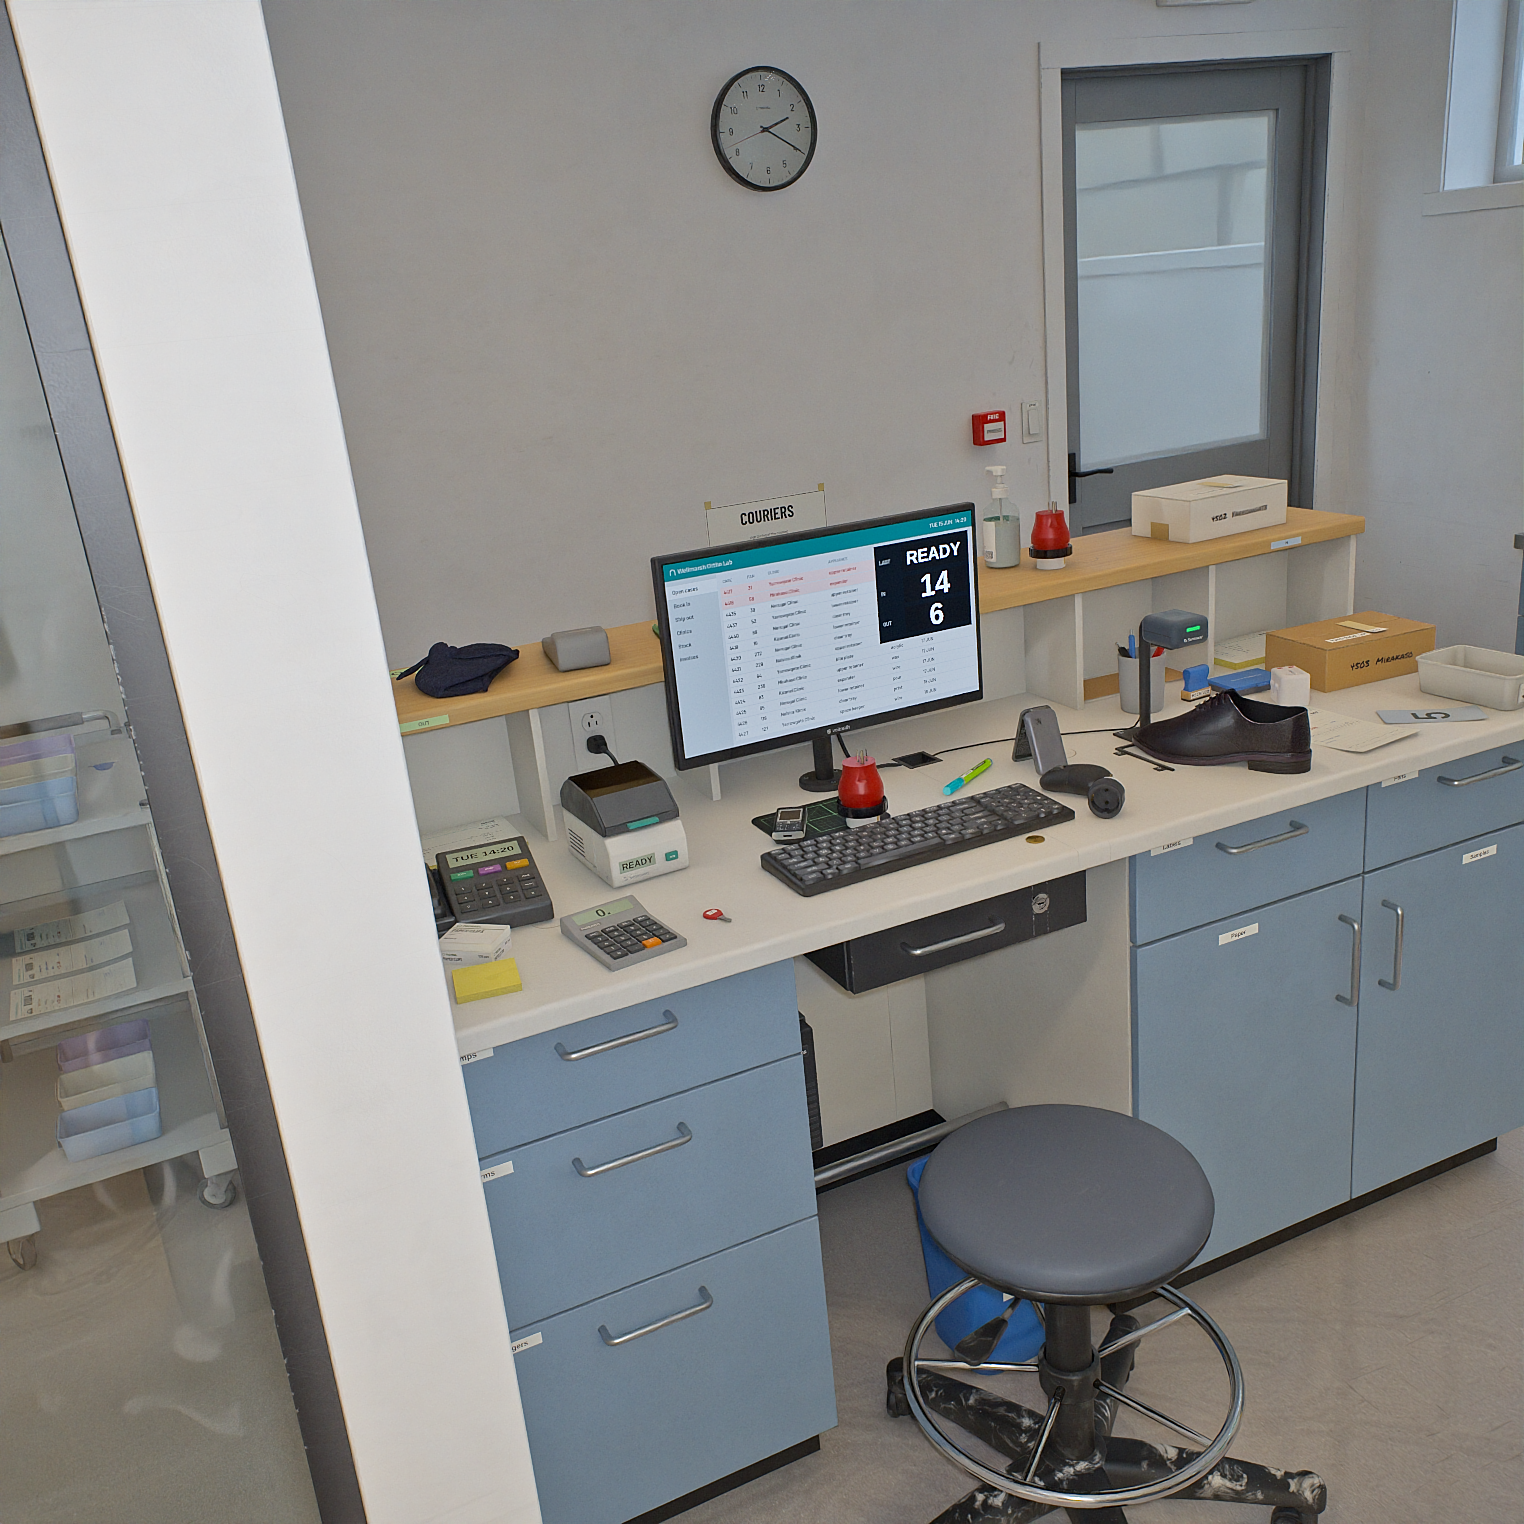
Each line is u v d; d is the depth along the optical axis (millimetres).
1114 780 2029
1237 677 2549
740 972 1755
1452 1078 2474
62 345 801
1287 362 4568
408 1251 992
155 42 750
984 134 3836
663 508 3719
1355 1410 2148
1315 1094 2333
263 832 876
